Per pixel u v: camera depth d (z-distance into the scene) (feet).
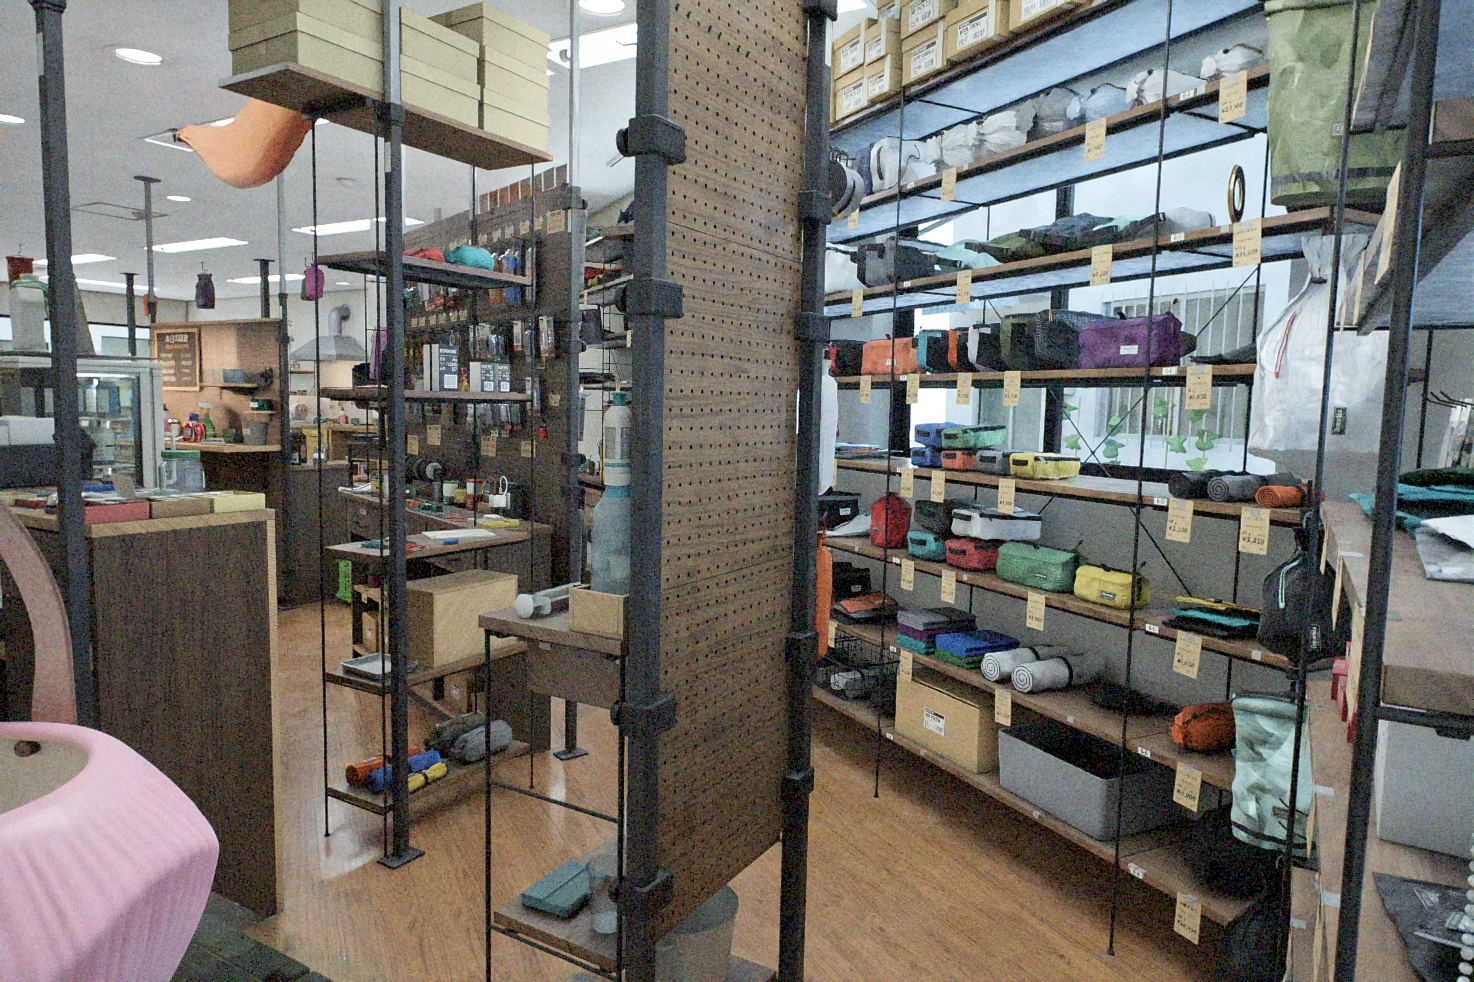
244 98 13.361
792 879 5.219
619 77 12.143
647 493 3.721
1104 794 6.892
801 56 4.740
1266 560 6.913
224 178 11.810
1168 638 6.359
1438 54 2.940
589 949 4.109
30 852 0.919
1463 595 1.865
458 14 8.285
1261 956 5.358
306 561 17.391
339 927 6.856
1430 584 1.982
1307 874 3.934
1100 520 8.295
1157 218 6.258
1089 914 7.267
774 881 7.661
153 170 17.845
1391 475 1.296
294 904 7.151
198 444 16.404
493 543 8.740
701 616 4.269
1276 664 5.600
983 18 7.532
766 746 4.914
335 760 9.990
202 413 17.965
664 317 3.726
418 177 17.921
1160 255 6.683
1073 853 8.266
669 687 4.079
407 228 23.370
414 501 11.574
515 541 9.091
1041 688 7.669
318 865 7.752
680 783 4.209
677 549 4.061
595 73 12.016
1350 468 6.359
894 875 7.805
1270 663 5.634
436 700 11.170
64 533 5.483
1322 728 3.295
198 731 6.409
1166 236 6.222
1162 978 6.464
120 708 5.963
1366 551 2.453
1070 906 7.379
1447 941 1.814
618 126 14.305
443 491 11.973
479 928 6.884
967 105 8.971
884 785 9.660
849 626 9.855
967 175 8.082
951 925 7.068
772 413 4.726
